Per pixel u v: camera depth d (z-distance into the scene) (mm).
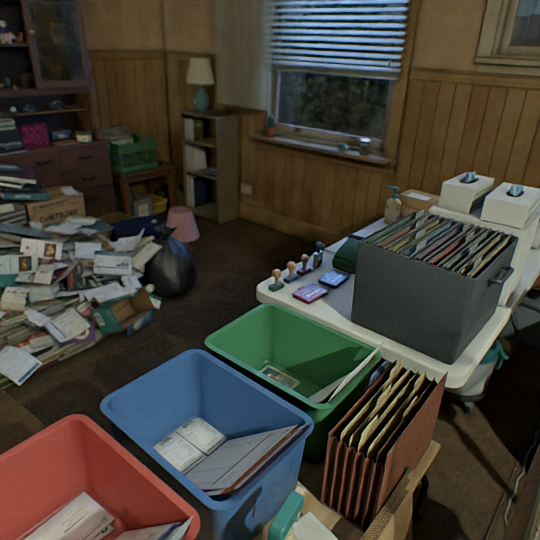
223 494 873
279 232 4016
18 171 2943
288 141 3575
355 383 1120
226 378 1157
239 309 2851
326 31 3138
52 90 3356
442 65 2790
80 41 3390
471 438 1974
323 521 1020
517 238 1353
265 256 3562
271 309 1439
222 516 838
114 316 2367
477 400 2086
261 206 4103
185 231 3177
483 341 1333
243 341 1386
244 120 3913
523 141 2631
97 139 3579
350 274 1690
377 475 930
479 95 2701
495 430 2020
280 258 3538
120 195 4215
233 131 3912
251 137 3781
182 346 2491
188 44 4064
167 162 4275
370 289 1310
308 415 1018
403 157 3118
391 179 3224
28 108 3375
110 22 3808
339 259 1716
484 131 2745
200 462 1143
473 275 1163
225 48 3617
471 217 1482
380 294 1293
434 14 2729
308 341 1381
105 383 2207
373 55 2980
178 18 4042
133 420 1112
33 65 3190
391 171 3186
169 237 2914
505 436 1991
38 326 2238
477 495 1724
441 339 1213
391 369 1188
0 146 3054
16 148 3122
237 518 875
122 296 2447
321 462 1163
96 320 2446
